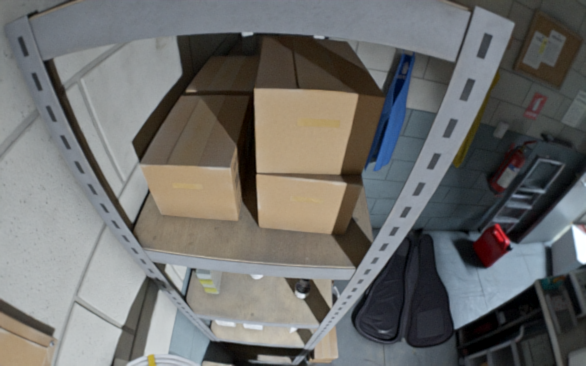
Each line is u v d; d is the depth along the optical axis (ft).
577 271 2.788
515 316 3.832
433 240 7.284
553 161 4.742
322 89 0.862
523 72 3.482
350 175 1.156
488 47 0.448
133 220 1.411
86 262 0.984
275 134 0.989
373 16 0.459
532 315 3.141
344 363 5.065
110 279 1.156
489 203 6.456
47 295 0.703
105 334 1.052
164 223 1.407
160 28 0.491
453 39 0.463
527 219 6.961
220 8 0.464
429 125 4.827
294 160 1.088
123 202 1.295
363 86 0.907
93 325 0.967
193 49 2.031
